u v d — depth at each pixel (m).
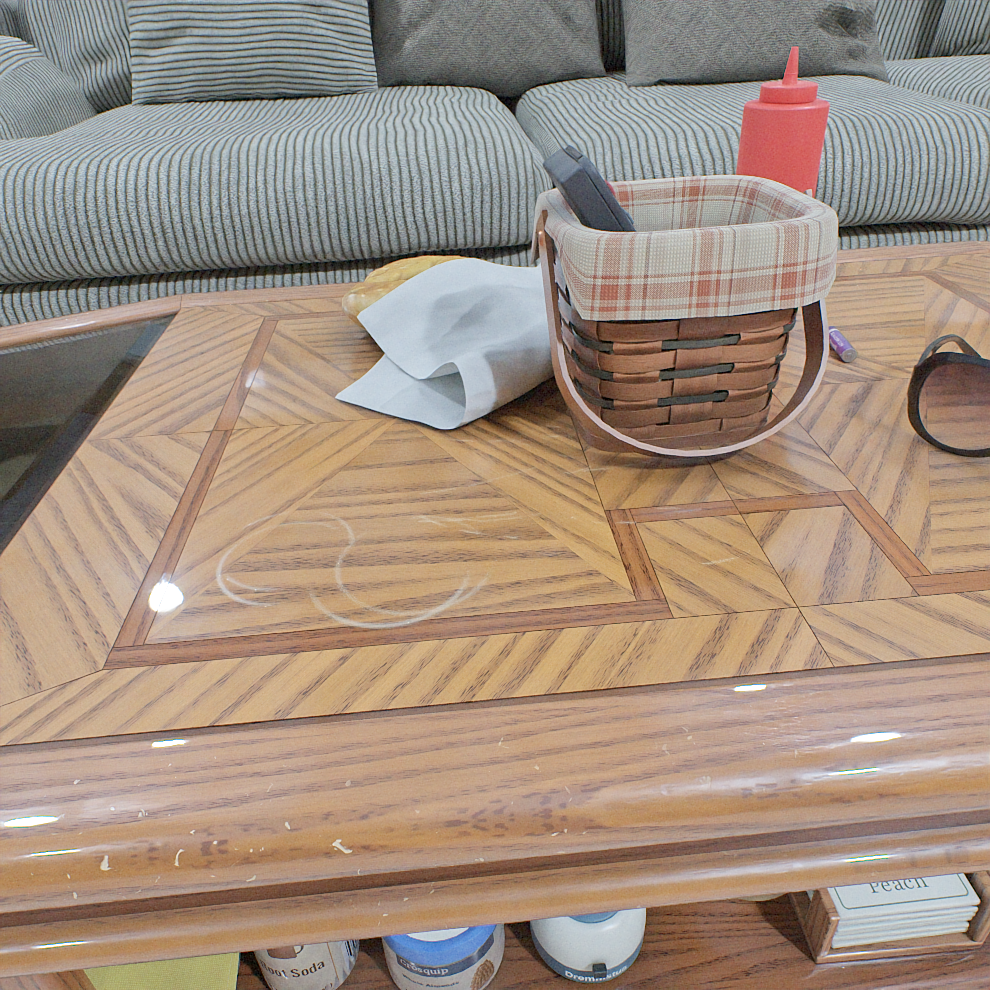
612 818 0.267
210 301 0.714
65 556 0.394
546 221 0.421
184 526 0.412
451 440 0.479
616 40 1.597
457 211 1.029
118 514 0.425
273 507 0.424
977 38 1.615
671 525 0.395
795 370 0.542
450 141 1.037
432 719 0.296
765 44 1.382
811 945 0.533
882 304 0.640
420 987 0.503
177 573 0.379
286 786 0.274
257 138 1.087
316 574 0.374
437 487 0.434
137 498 0.437
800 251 0.389
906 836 0.313
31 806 0.271
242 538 0.401
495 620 0.342
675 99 1.248
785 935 0.546
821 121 0.516
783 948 0.539
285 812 0.266
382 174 1.011
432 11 1.452
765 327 0.420
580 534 0.392
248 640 0.338
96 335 0.674
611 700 0.300
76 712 0.307
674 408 0.443
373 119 1.184
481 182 1.020
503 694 0.306
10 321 1.093
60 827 0.264
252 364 0.589
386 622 0.344
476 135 1.060
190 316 0.684
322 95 1.466
